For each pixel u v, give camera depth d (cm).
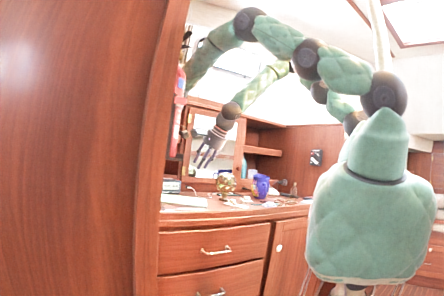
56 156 38.1
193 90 141.8
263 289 91.7
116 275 44.0
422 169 210.5
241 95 88.7
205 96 132.3
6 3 27.4
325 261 46.0
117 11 43.4
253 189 125.9
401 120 38.4
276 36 50.9
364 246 42.1
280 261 96.7
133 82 46.7
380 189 39.6
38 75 35.2
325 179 54.4
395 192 38.7
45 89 36.3
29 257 33.0
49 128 37.2
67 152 39.4
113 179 44.8
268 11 136.1
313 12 127.1
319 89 81.2
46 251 35.6
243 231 83.1
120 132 45.6
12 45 30.7
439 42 100.3
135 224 45.6
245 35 56.2
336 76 44.5
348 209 44.2
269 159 175.7
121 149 45.7
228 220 79.8
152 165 47.7
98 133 43.0
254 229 86.0
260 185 123.7
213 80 144.8
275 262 94.1
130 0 44.8
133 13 45.5
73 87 39.7
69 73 39.0
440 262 114.2
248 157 182.9
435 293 101.8
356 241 43.0
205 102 129.6
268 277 92.2
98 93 42.7
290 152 159.8
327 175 55.3
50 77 36.7
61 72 38.0
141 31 47.0
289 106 166.3
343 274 43.5
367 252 41.5
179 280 68.8
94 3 40.2
